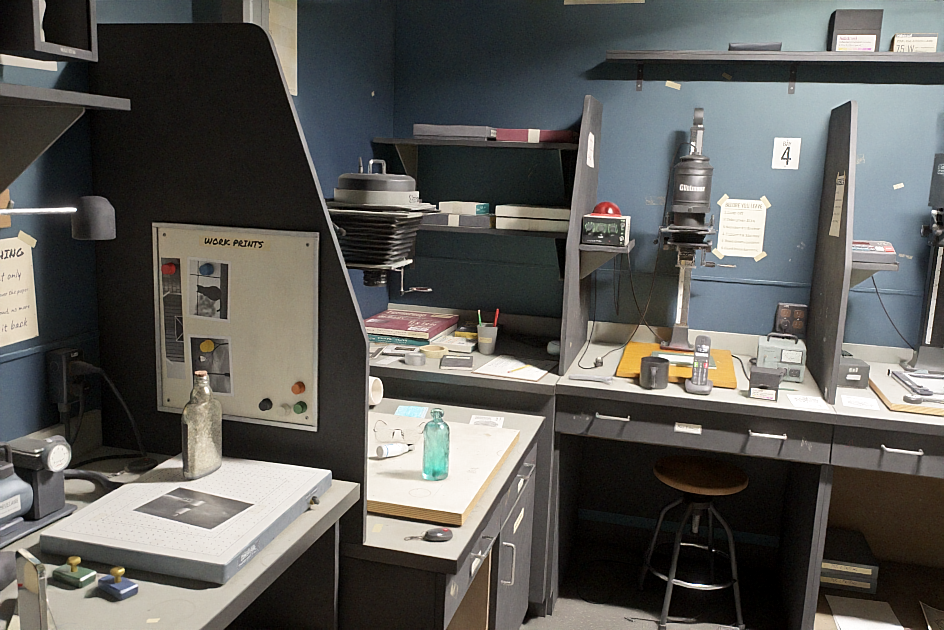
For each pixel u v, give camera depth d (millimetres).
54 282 1614
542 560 2688
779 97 2938
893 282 2938
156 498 1416
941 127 2820
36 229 1558
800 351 2684
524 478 2288
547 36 3114
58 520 1397
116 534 1278
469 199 3295
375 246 1940
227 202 1615
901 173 2875
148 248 1679
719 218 3058
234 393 1676
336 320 1595
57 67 1574
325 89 2704
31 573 965
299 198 1574
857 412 2395
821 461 2427
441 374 2652
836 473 3083
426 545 1666
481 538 1910
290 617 1687
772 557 3205
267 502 1420
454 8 3188
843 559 2851
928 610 2707
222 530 1307
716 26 2954
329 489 1578
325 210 1571
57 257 1616
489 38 3172
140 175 1657
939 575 2982
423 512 1767
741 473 2814
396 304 3431
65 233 1632
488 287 3333
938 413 2380
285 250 1595
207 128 1601
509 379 2606
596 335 3230
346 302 1583
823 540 2483
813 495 2537
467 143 2996
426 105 3279
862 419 2357
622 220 2722
